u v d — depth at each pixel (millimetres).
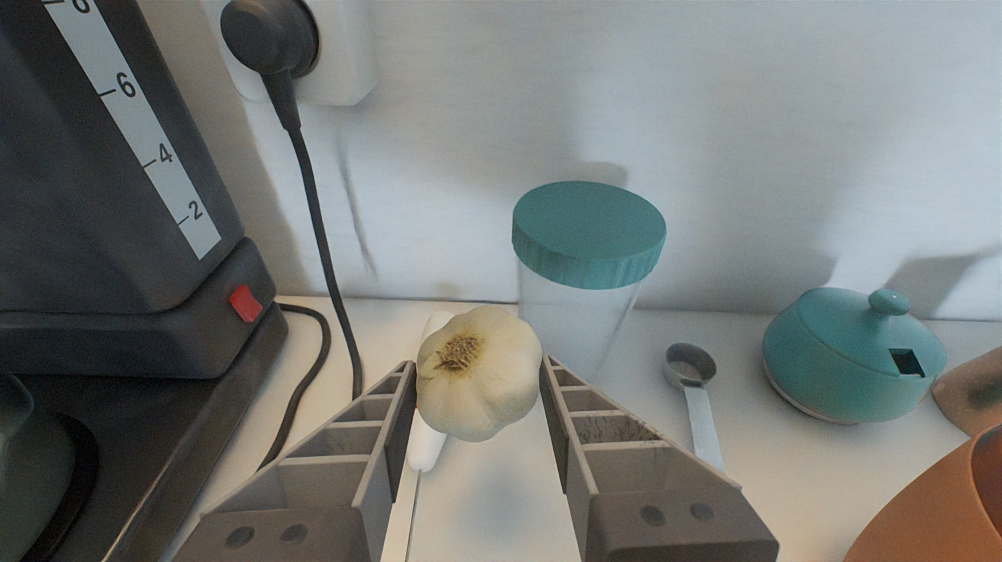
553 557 212
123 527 186
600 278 193
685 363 310
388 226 318
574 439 102
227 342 247
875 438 266
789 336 263
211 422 235
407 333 334
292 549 74
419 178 289
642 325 344
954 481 136
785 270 329
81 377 250
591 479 88
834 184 278
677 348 305
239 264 258
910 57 226
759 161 270
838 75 234
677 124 256
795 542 218
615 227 208
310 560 72
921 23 215
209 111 264
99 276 188
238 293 251
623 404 284
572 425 107
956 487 135
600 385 296
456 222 313
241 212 315
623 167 277
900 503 160
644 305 362
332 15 190
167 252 201
